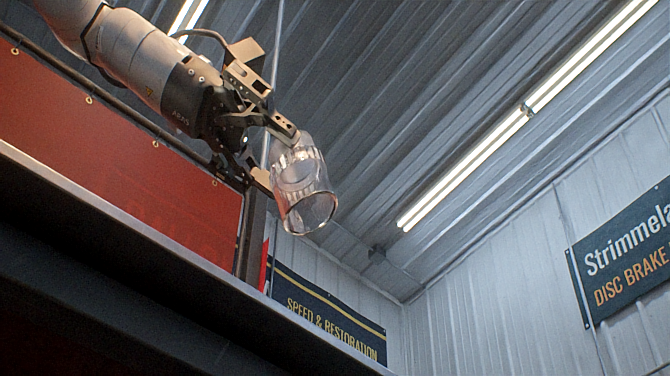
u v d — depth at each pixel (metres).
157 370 0.575
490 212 4.592
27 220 0.531
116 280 0.562
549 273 4.117
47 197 0.514
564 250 4.087
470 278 4.712
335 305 4.671
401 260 4.943
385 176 4.383
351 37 3.729
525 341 4.066
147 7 3.651
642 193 3.745
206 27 3.717
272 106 0.709
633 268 3.587
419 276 5.056
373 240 4.807
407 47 3.762
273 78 2.295
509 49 3.737
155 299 0.593
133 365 0.571
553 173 4.329
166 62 0.723
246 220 1.851
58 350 0.647
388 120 4.099
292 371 0.663
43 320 0.532
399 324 5.120
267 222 4.619
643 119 3.965
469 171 4.241
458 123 4.101
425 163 4.316
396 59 3.814
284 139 0.704
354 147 4.247
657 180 3.717
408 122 4.103
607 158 4.085
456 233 4.734
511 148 4.216
